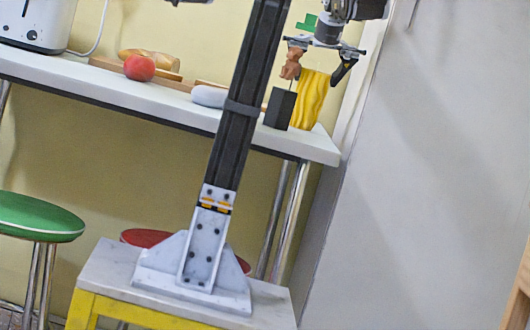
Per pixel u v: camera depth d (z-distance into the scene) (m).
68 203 2.617
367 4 1.884
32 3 2.235
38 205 2.167
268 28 1.745
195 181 2.608
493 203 2.149
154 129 2.591
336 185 2.219
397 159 2.137
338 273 2.170
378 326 2.185
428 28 2.102
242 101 1.761
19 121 2.590
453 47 2.106
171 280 1.762
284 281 2.641
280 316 1.771
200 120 1.960
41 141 2.596
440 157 2.137
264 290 1.917
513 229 2.156
